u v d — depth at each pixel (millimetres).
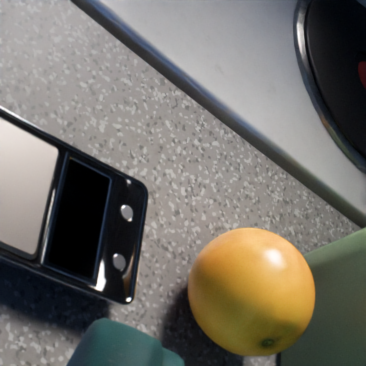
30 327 246
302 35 512
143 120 352
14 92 290
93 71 337
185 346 308
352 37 573
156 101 366
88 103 325
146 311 299
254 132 426
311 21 526
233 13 458
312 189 466
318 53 513
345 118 505
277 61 478
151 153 347
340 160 490
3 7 303
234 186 389
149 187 335
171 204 343
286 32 504
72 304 268
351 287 342
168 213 338
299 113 472
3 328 236
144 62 371
